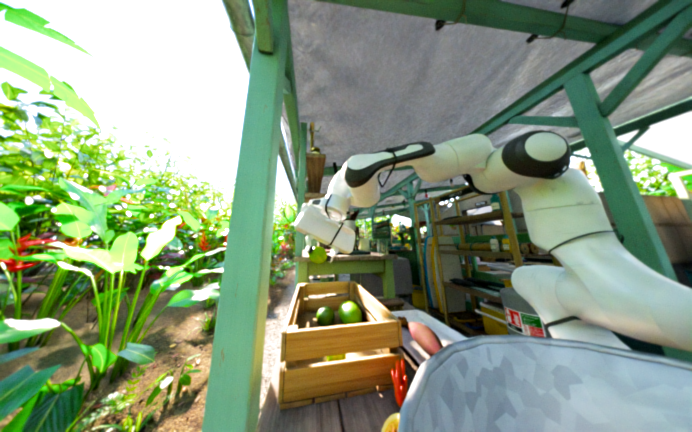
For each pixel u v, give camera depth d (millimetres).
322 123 1522
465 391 151
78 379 1016
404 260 2004
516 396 162
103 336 1220
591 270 295
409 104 1423
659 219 2898
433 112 1557
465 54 1107
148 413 1011
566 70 1195
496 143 2444
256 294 361
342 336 324
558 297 337
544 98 1326
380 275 993
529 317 903
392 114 1532
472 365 164
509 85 1368
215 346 328
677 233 2879
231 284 356
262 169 422
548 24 915
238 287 357
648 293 244
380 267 886
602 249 298
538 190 369
